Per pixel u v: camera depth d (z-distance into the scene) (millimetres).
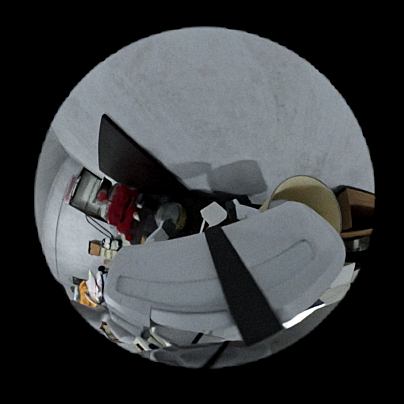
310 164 163
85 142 283
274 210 67
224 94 115
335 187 146
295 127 112
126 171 562
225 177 384
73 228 872
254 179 334
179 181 546
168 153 332
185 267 50
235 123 170
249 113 137
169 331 84
